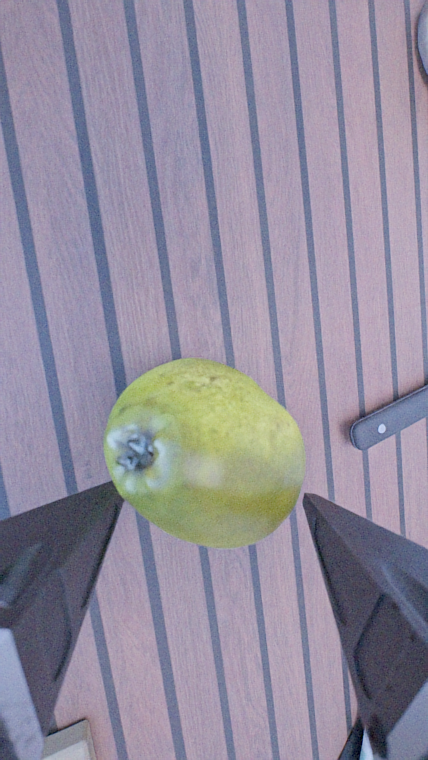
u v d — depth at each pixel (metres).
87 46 0.118
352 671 0.069
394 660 0.056
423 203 0.178
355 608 0.070
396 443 0.184
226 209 0.141
